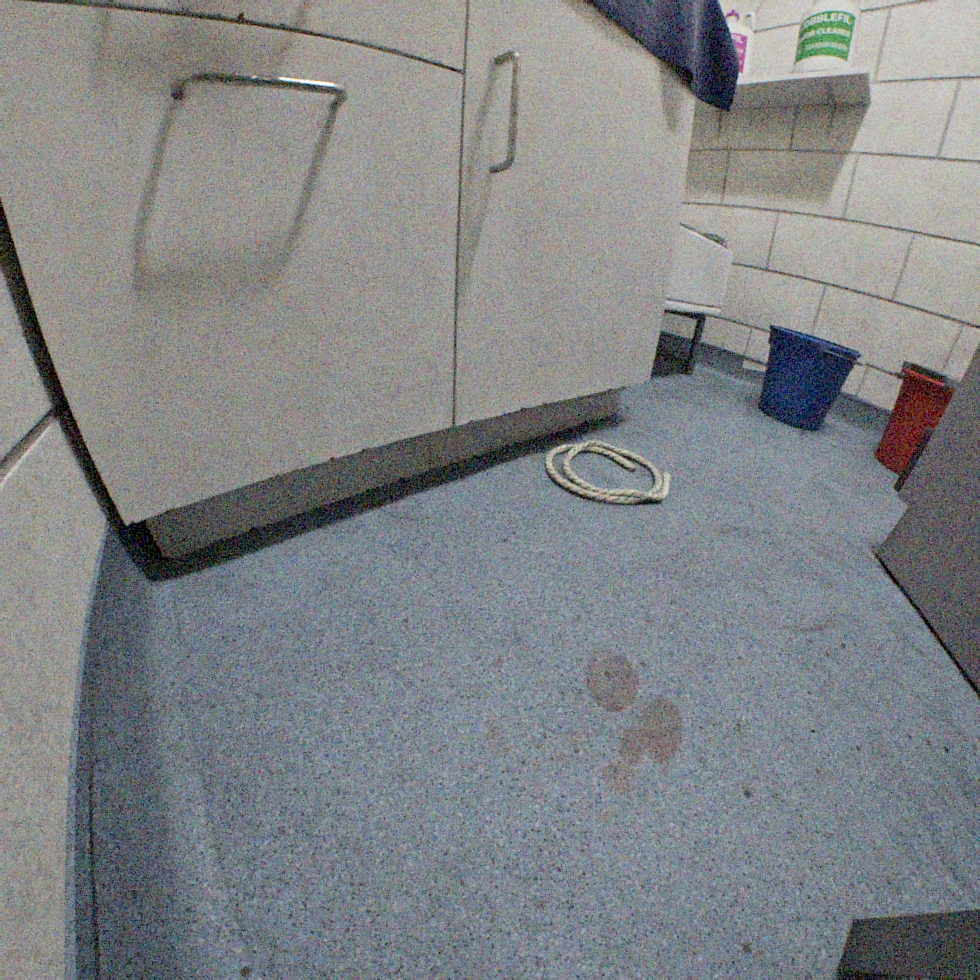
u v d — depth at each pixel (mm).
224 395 305
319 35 188
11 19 83
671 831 195
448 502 526
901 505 581
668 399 992
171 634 302
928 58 427
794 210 900
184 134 180
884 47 483
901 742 214
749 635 340
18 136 117
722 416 918
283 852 176
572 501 541
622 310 591
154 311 234
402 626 350
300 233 276
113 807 129
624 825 202
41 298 173
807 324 1023
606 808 214
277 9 160
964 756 187
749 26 691
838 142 698
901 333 783
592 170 412
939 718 223
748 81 704
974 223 521
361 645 327
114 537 288
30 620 133
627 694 293
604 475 609
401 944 140
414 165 297
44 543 168
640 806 213
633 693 294
